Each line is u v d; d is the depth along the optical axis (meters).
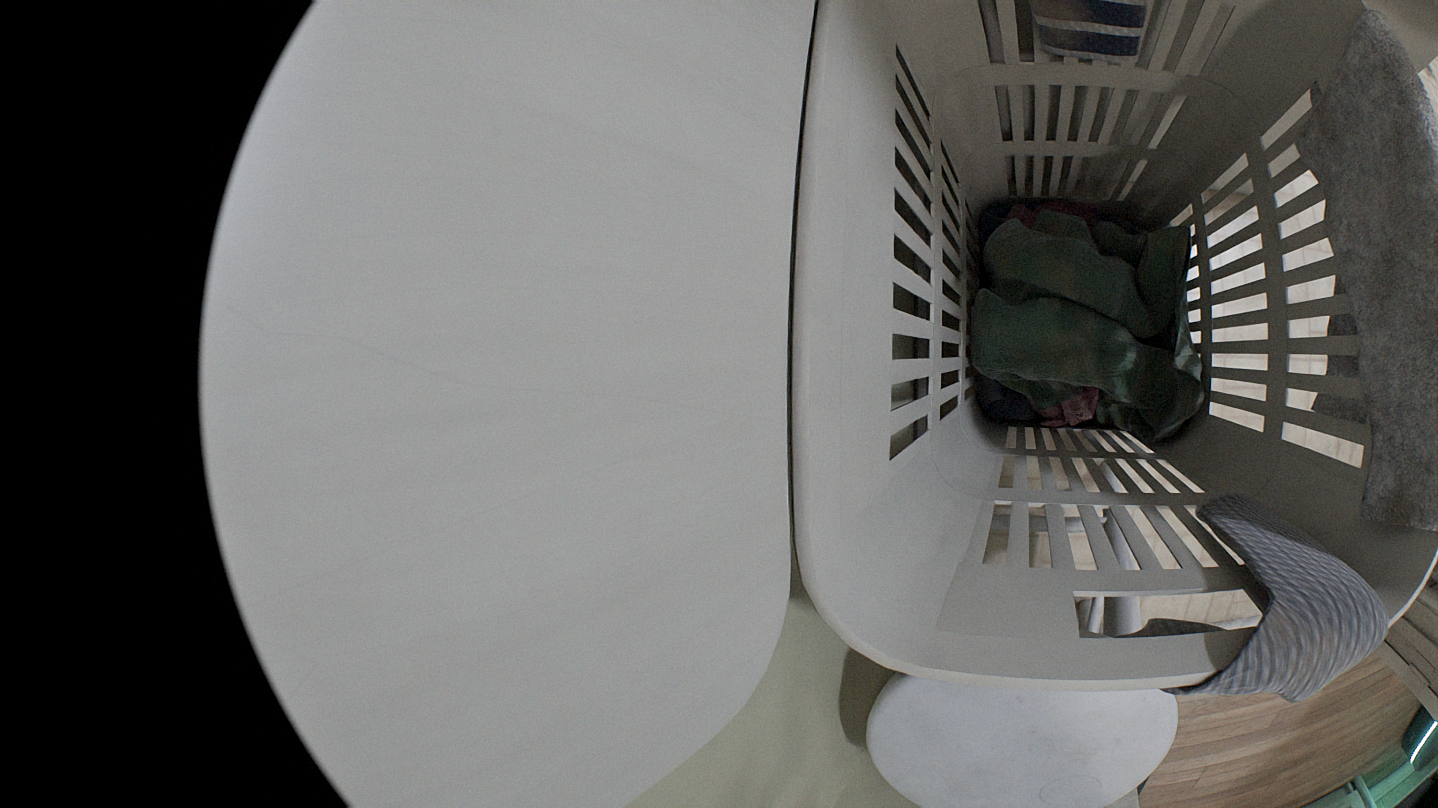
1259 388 0.523
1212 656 0.106
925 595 0.179
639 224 0.080
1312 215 0.457
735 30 0.095
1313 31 0.097
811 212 0.137
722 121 0.099
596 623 0.069
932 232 0.304
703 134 0.094
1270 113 0.191
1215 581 0.156
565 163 0.060
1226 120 0.253
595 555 0.071
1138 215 0.539
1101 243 0.509
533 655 0.052
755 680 0.118
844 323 0.162
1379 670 0.330
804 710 0.261
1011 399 0.569
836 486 0.161
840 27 0.140
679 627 0.091
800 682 0.259
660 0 0.068
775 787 0.206
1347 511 0.138
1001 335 0.458
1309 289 0.475
